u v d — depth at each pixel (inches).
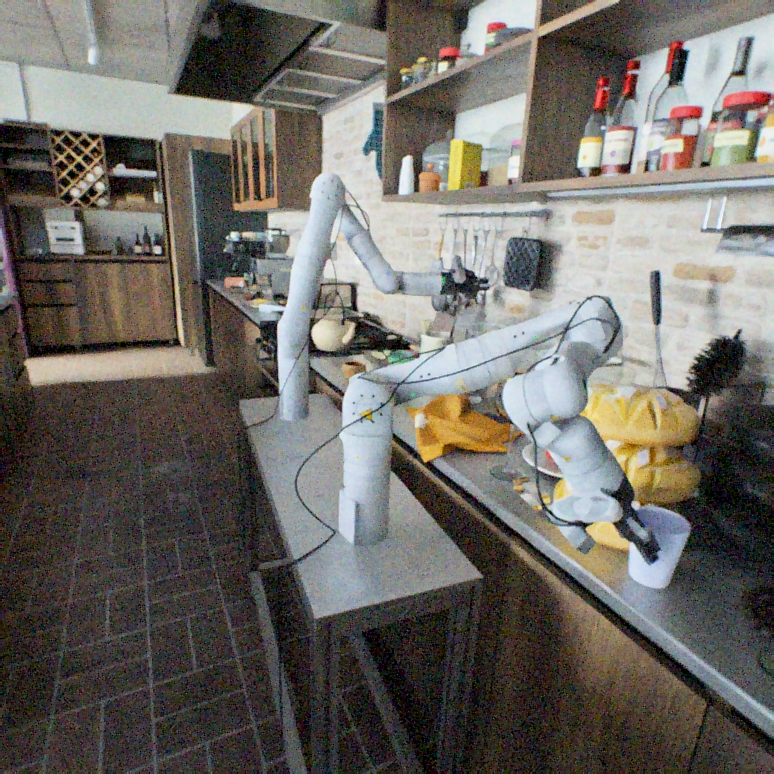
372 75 98.28
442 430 52.92
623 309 56.07
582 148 46.59
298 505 44.43
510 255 67.18
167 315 227.87
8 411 113.48
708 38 44.95
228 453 128.52
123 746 56.52
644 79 50.67
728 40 43.54
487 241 76.30
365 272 116.87
